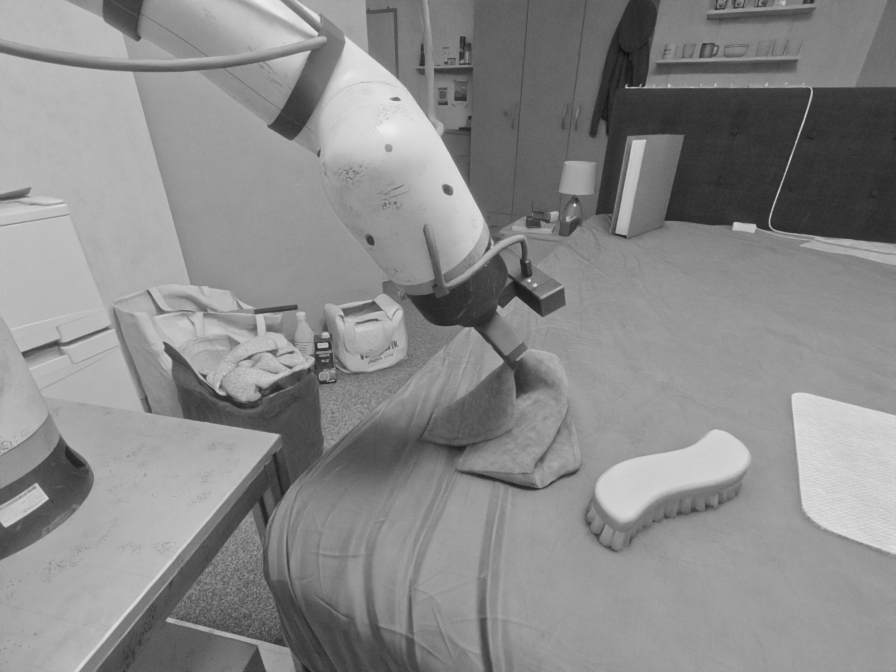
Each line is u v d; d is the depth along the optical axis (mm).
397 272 379
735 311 978
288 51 342
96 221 1369
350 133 304
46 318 890
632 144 1421
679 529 460
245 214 1739
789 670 345
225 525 486
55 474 446
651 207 1568
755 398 676
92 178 1335
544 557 429
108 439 559
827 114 1517
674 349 814
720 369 752
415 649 399
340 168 308
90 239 1365
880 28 2693
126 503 469
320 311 2065
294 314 2006
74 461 489
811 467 539
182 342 1478
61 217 881
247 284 1850
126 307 1476
